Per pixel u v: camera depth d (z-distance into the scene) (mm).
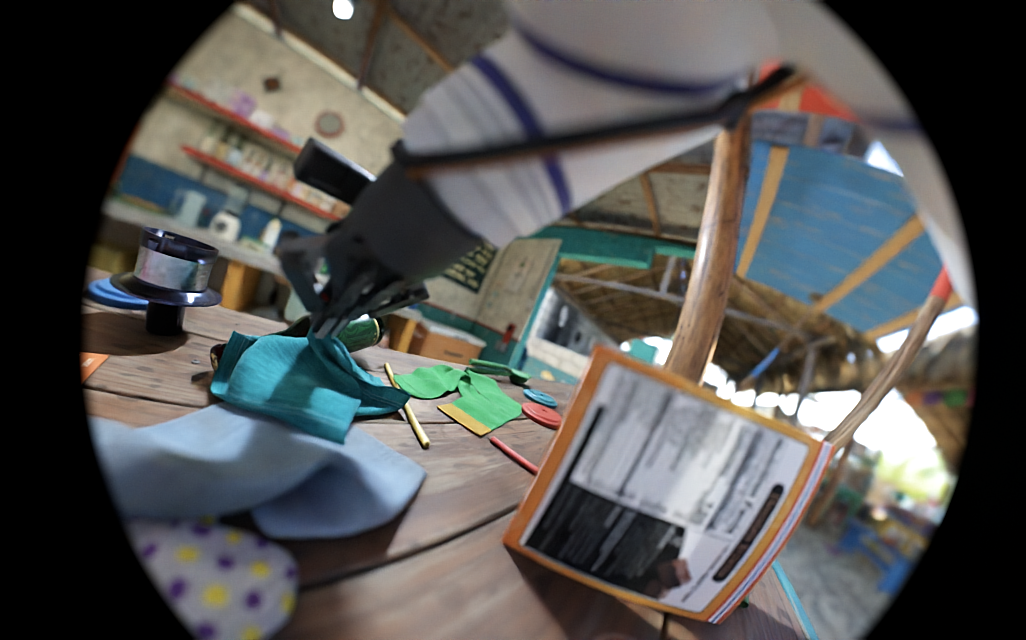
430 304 2349
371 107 1219
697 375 426
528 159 63
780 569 121
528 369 4295
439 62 826
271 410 107
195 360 97
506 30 603
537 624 72
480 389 441
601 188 104
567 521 114
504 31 610
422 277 125
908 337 109
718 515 90
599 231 2061
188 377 83
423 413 255
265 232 975
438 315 2463
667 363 478
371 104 1207
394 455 159
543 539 116
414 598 67
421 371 364
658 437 107
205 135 461
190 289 99
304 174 88
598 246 2030
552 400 551
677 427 104
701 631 70
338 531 73
